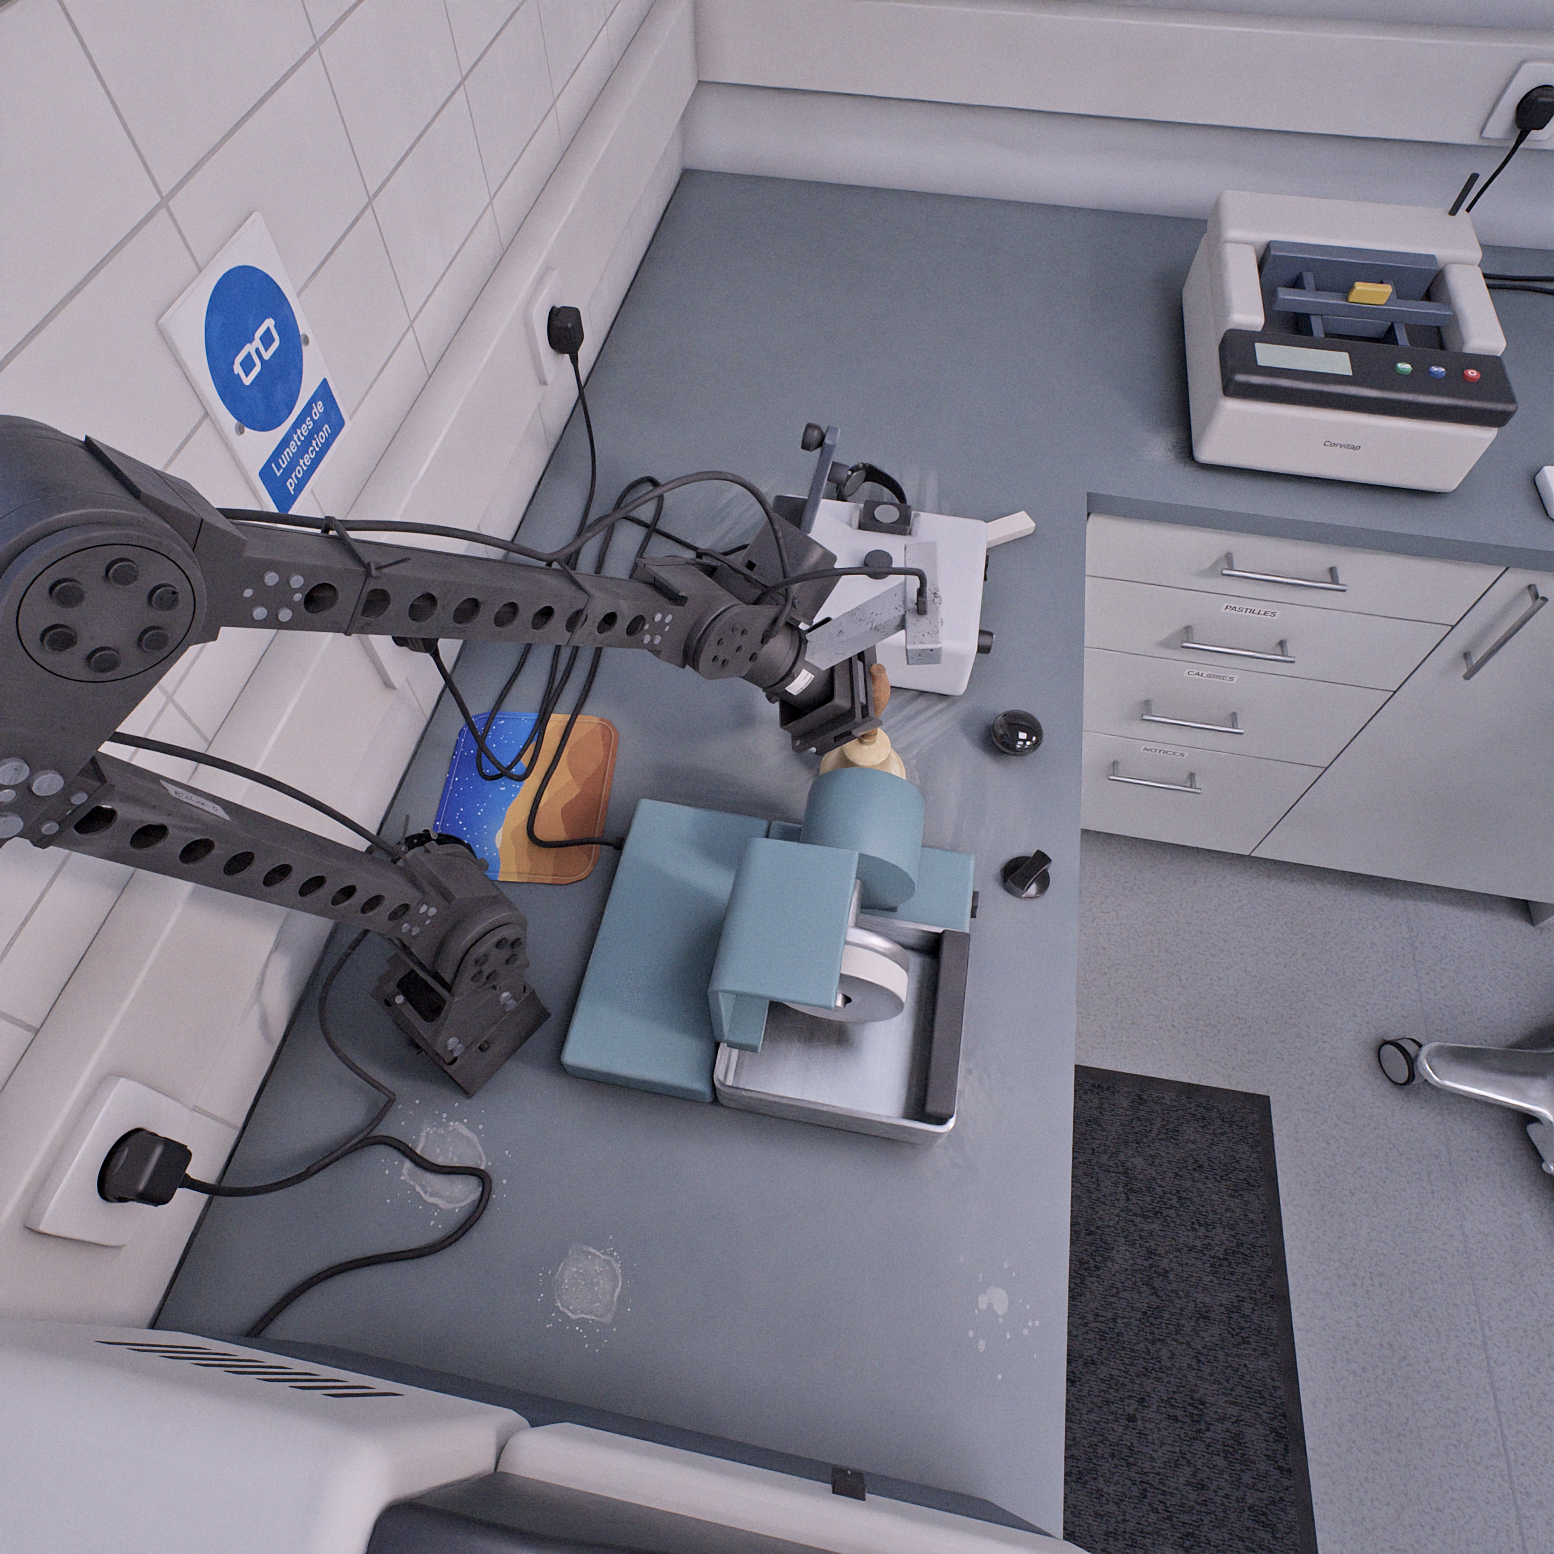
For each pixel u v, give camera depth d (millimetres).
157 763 607
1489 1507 1346
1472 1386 1420
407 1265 705
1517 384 1246
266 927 678
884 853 719
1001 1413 655
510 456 961
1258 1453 1372
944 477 1155
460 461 857
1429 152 1348
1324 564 1209
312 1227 719
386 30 723
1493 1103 1553
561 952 836
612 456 1176
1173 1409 1400
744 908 662
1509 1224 1536
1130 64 1286
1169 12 1261
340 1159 745
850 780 751
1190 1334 1451
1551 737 1385
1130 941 1797
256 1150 748
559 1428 437
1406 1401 1410
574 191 1029
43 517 302
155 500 337
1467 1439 1387
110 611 324
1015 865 872
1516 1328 1460
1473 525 1110
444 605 469
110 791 393
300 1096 770
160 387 562
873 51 1330
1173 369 1266
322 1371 453
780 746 949
